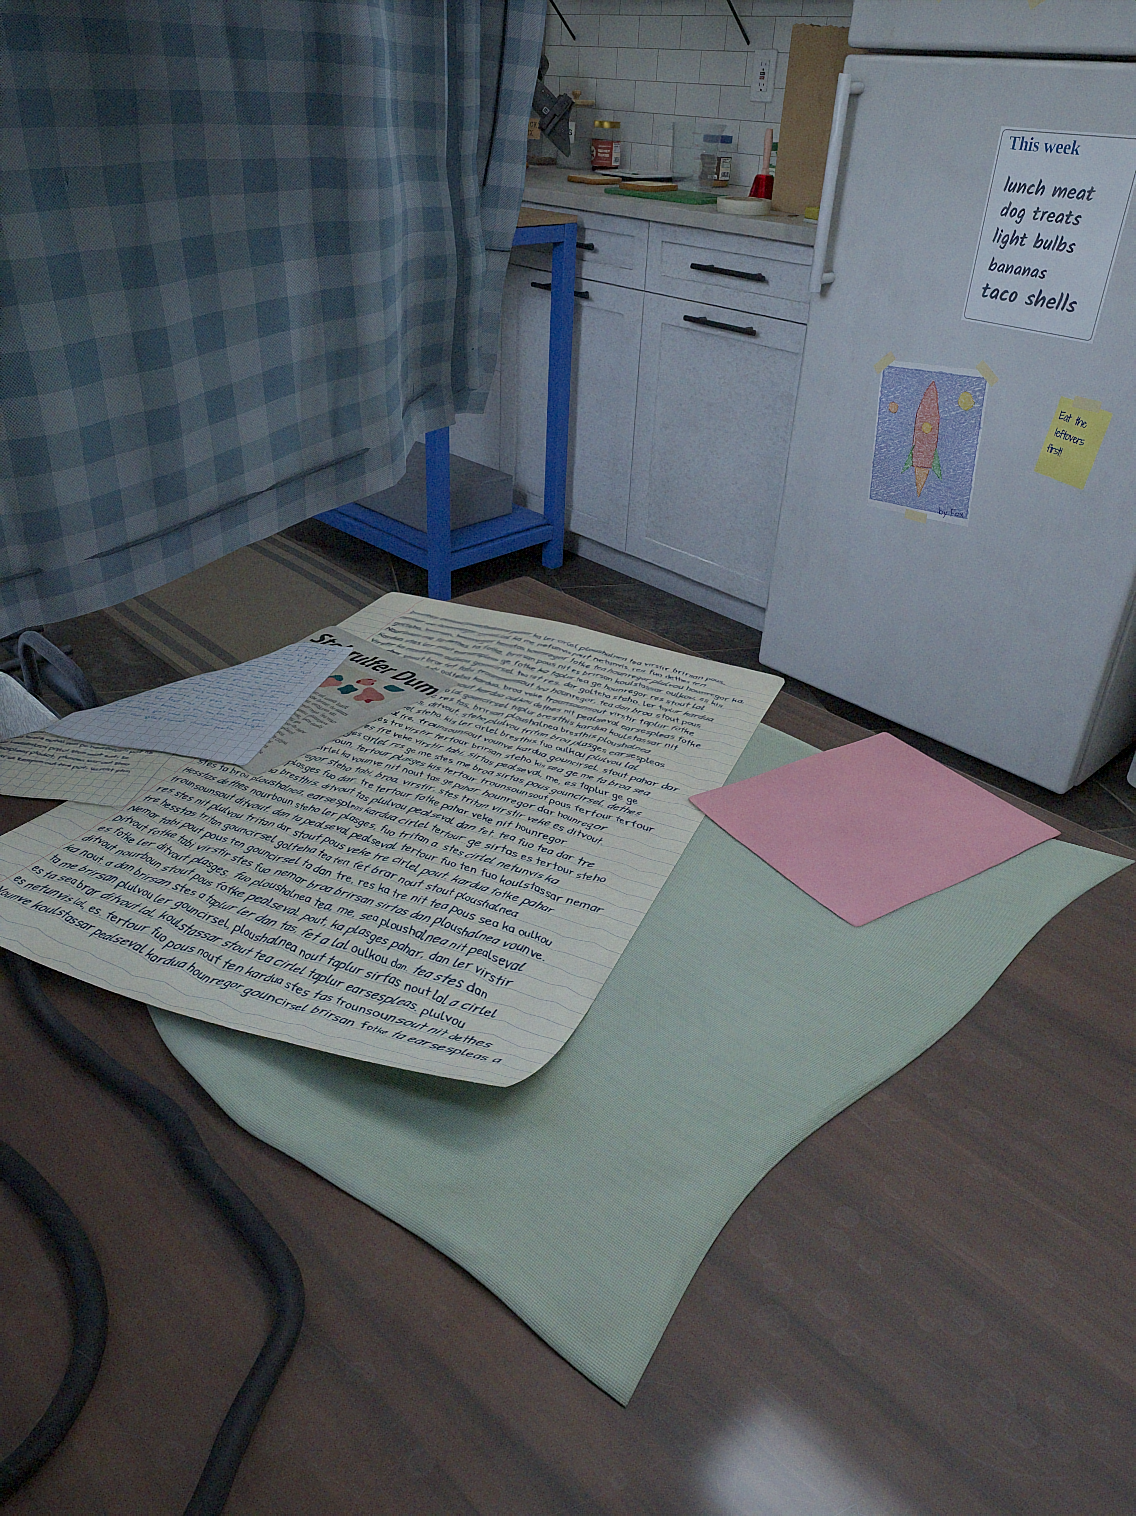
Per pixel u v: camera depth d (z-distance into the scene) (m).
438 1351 0.243
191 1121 0.287
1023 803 0.440
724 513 2.634
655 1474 0.223
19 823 0.400
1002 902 0.384
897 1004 0.339
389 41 0.459
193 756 0.438
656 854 0.399
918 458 2.078
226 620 2.676
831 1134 0.297
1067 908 0.384
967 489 2.029
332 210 0.464
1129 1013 0.341
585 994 0.337
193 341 0.454
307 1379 0.236
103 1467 0.220
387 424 0.515
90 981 0.326
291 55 0.430
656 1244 0.266
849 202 2.012
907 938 0.365
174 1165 0.280
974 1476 0.225
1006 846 0.411
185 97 0.413
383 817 0.409
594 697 0.497
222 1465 0.214
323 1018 0.319
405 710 0.477
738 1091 0.307
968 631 2.121
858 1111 0.304
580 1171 0.282
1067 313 1.810
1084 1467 0.228
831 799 0.434
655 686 0.507
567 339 2.703
